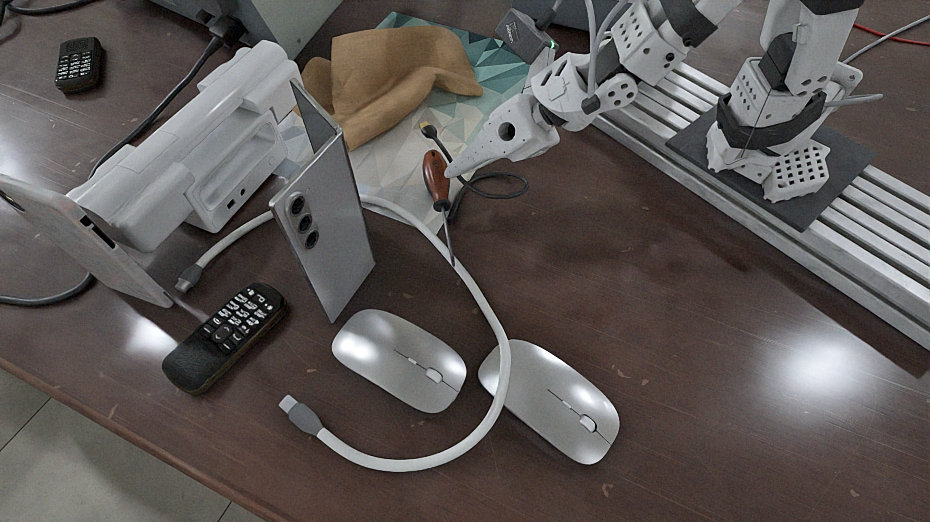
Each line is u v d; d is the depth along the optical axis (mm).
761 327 415
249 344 392
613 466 351
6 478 1159
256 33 579
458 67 590
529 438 362
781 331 413
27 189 305
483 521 331
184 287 422
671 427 367
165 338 405
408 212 473
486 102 580
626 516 333
